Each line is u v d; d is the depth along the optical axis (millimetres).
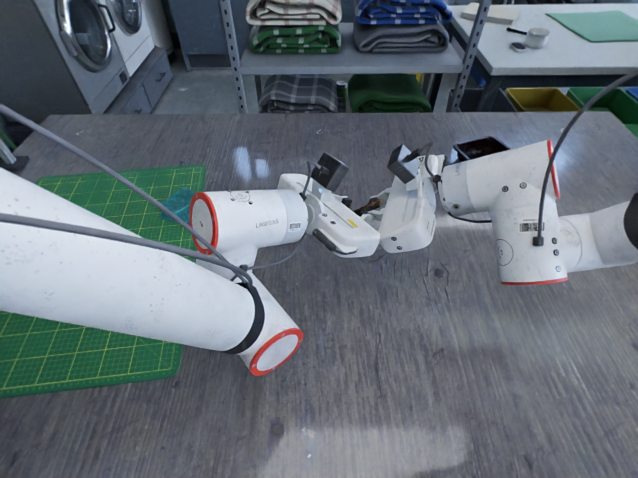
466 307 675
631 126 1736
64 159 1009
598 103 2048
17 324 659
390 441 526
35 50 1917
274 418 549
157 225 826
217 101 2961
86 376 593
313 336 639
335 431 536
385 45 1391
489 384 579
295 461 510
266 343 410
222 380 588
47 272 198
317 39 1391
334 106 1610
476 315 664
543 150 447
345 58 1394
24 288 194
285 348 448
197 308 306
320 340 634
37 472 504
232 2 2932
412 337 636
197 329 317
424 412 552
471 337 634
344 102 1883
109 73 2364
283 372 596
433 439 527
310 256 763
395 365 602
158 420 548
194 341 332
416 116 1146
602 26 1534
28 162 1001
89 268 218
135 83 2617
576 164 968
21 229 184
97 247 223
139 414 554
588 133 1069
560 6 1735
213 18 3020
